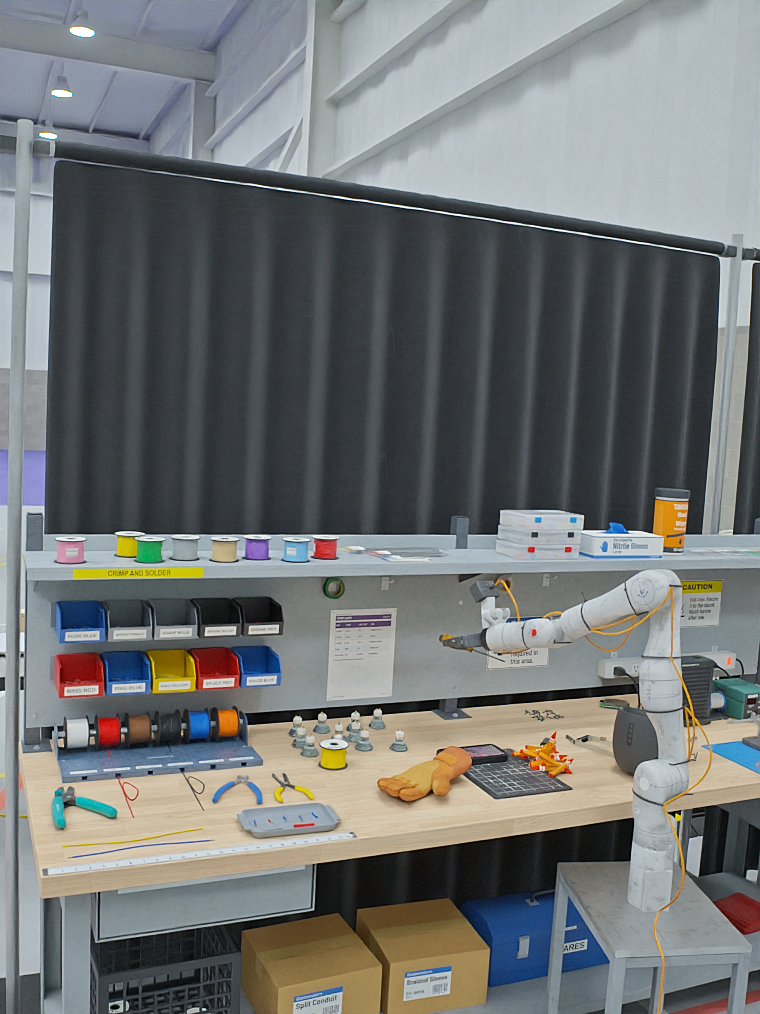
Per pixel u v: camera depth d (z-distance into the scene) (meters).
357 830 2.052
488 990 2.601
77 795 2.145
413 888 3.164
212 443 2.739
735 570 3.278
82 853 1.870
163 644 2.533
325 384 2.852
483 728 2.780
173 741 2.522
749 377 3.415
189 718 2.472
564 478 3.152
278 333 2.777
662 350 3.310
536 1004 2.546
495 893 3.289
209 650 2.565
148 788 2.210
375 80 13.359
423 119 11.536
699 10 7.388
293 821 2.070
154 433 2.668
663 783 2.070
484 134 10.437
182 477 2.659
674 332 3.293
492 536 2.888
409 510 2.945
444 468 3.026
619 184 8.327
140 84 25.069
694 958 1.964
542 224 3.030
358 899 3.092
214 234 2.665
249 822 2.052
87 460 2.612
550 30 9.293
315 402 2.807
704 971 2.736
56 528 2.542
